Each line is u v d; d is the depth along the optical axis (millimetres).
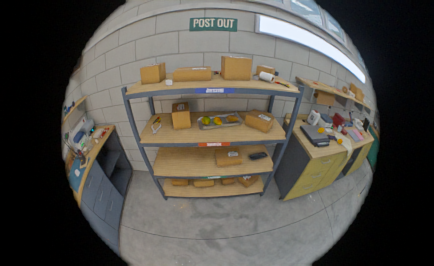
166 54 1059
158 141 1023
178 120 1115
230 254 1041
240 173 1327
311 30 896
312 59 1137
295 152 1335
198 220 1394
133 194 1545
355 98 1181
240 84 855
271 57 1150
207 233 1262
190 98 1343
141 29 849
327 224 1100
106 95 1162
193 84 827
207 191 1595
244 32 1000
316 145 1158
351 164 1495
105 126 1305
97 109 1230
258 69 1078
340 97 1310
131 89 811
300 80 1188
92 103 1162
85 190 630
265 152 1575
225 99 1382
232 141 1076
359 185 1413
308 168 1135
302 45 1052
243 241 1177
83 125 1075
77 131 971
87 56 751
